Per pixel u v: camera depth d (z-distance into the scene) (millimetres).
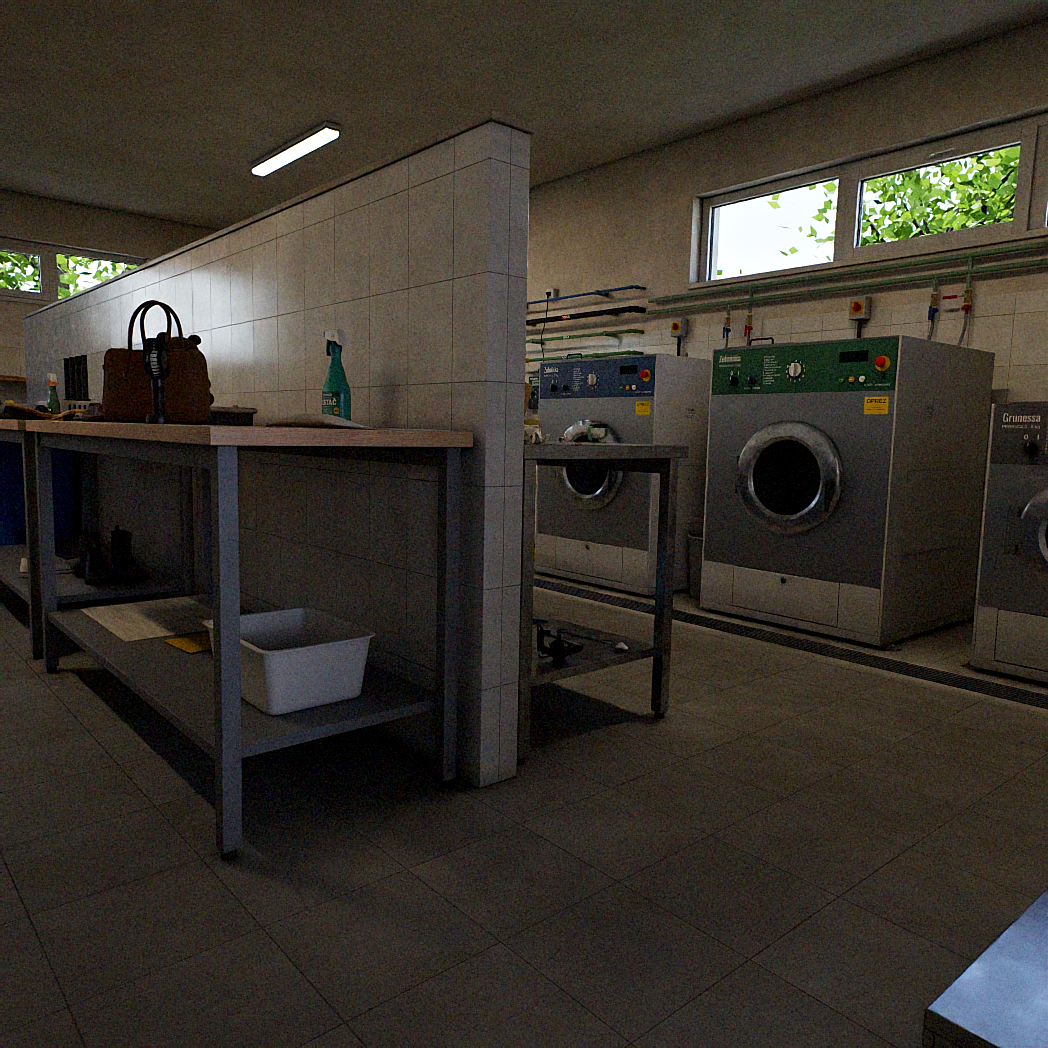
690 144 5400
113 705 2569
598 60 4331
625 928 1472
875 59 4279
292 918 1482
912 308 4379
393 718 1943
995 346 4089
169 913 1493
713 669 3095
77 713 2495
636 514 4401
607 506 4560
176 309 3475
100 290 4321
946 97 4207
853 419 3459
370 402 2320
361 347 2341
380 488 2304
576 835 1802
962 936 1482
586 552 4704
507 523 1999
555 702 2675
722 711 2628
